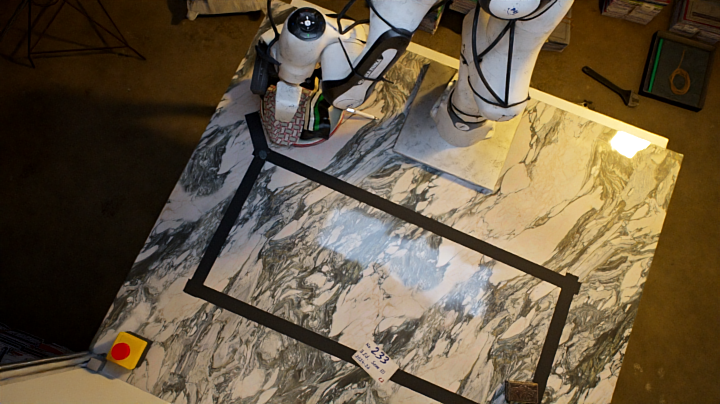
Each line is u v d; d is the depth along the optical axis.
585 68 2.263
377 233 1.273
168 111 2.211
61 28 2.301
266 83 1.064
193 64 2.263
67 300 2.024
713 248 2.079
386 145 1.327
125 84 2.239
